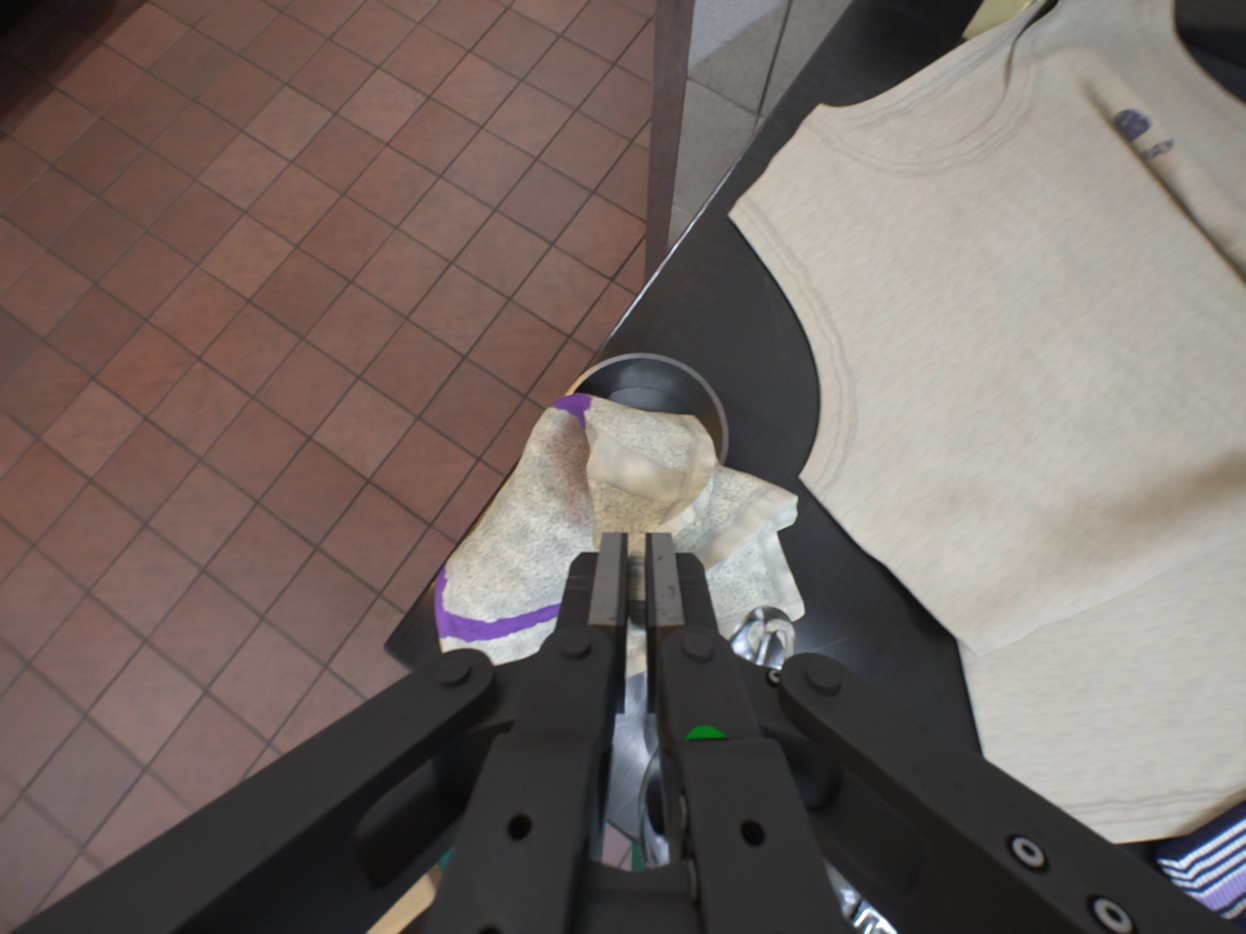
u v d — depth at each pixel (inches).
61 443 48.38
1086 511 9.46
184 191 53.99
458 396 48.70
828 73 11.96
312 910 2.12
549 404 48.38
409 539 45.99
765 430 10.22
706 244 11.09
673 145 25.51
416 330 50.13
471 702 2.64
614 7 57.89
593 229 52.11
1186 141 11.22
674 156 26.13
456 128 54.92
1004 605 8.88
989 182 11.16
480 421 48.17
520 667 3.11
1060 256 10.74
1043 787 8.75
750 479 7.41
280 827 2.01
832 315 10.60
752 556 9.51
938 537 9.32
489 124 54.95
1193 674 9.02
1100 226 10.87
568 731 2.44
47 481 47.65
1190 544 8.76
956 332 10.42
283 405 48.77
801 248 10.93
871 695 2.64
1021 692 9.06
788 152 11.43
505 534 7.45
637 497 6.18
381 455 47.62
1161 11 11.70
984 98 11.68
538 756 2.10
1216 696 8.94
